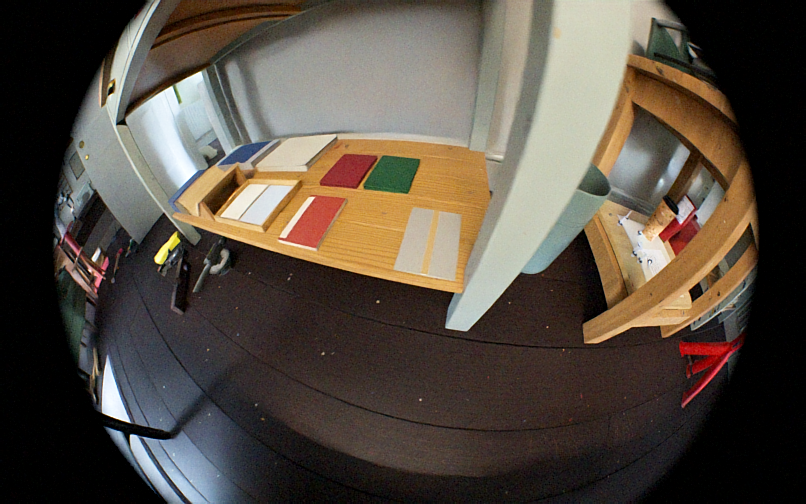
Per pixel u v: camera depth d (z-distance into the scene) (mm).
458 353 421
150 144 608
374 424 324
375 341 446
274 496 157
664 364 237
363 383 383
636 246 362
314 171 556
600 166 416
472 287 274
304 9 306
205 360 364
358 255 360
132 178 531
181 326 415
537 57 78
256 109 692
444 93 555
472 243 369
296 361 407
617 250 367
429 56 465
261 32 360
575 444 219
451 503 187
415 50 457
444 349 429
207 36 184
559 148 105
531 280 526
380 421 329
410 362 413
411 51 462
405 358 420
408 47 453
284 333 450
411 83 550
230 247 641
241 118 734
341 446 286
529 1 230
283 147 654
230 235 410
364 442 296
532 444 256
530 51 86
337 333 457
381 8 352
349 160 555
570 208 323
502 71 443
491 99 461
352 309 498
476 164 548
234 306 489
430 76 519
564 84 73
